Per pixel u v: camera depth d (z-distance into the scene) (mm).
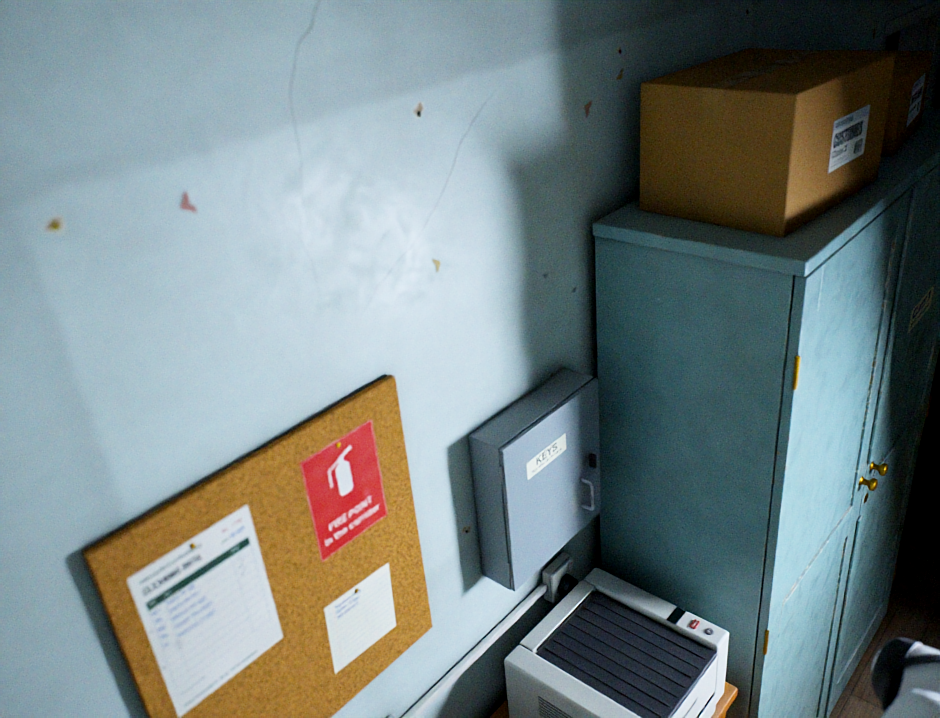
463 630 1763
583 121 1623
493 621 1847
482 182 1442
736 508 1753
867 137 1669
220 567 1194
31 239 902
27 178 883
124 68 931
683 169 1618
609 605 1905
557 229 1650
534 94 1488
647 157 1668
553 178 1596
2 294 894
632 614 1875
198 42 989
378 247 1295
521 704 1802
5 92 847
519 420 1623
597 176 1710
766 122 1460
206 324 1095
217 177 1053
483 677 1876
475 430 1612
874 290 1818
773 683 2031
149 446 1077
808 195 1548
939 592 3212
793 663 2139
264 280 1148
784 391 1563
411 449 1480
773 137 1461
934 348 2456
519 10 1402
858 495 2184
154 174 989
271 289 1160
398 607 1539
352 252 1257
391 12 1197
